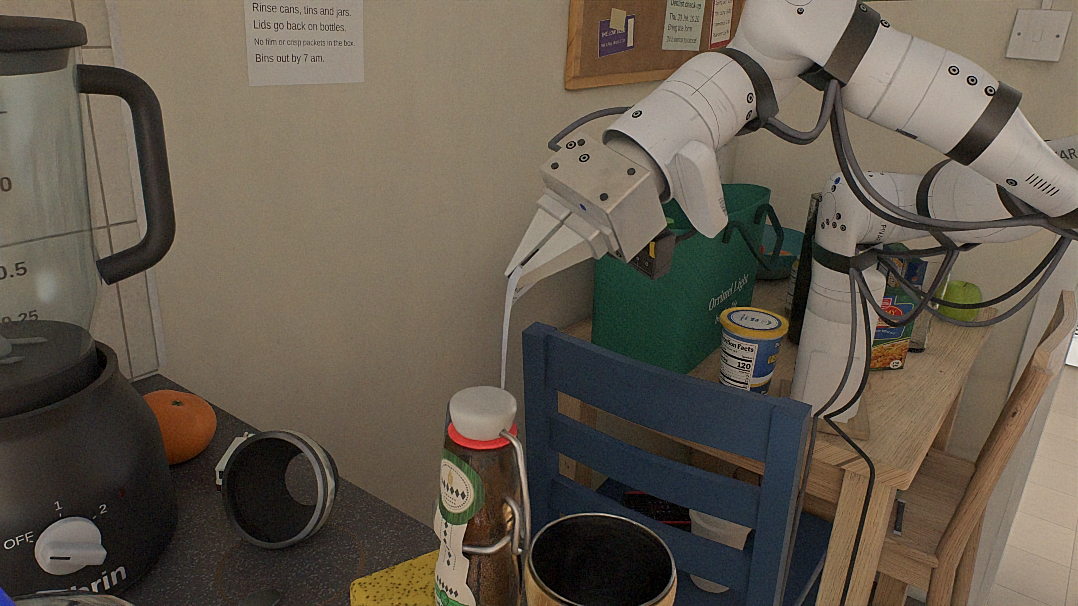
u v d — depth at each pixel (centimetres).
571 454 108.1
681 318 114.6
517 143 113.8
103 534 45.8
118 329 72.5
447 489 28.5
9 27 36.6
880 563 132.9
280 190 82.9
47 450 43.4
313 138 84.6
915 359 129.2
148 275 73.2
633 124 58.3
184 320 77.7
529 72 111.8
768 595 97.6
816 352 103.3
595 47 121.9
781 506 90.9
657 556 42.4
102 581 46.3
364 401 101.6
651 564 42.8
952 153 60.7
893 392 117.6
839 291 99.7
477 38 101.3
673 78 60.5
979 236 76.5
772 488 90.6
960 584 159.2
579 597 45.2
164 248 50.6
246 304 83.1
